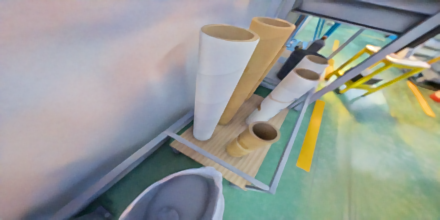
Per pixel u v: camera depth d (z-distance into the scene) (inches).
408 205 28.68
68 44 7.37
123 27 8.89
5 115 7.30
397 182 31.96
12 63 6.30
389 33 23.20
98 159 16.17
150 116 18.83
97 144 14.32
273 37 10.71
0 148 8.09
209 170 15.47
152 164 28.01
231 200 25.37
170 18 11.13
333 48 95.40
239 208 24.67
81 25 7.27
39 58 6.87
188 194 25.00
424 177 33.76
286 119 41.71
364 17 23.50
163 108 20.18
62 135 10.59
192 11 12.40
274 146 34.57
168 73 15.64
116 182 24.90
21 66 6.58
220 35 9.32
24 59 6.51
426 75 70.50
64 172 13.33
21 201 11.70
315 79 16.42
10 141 8.24
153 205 23.28
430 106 57.56
